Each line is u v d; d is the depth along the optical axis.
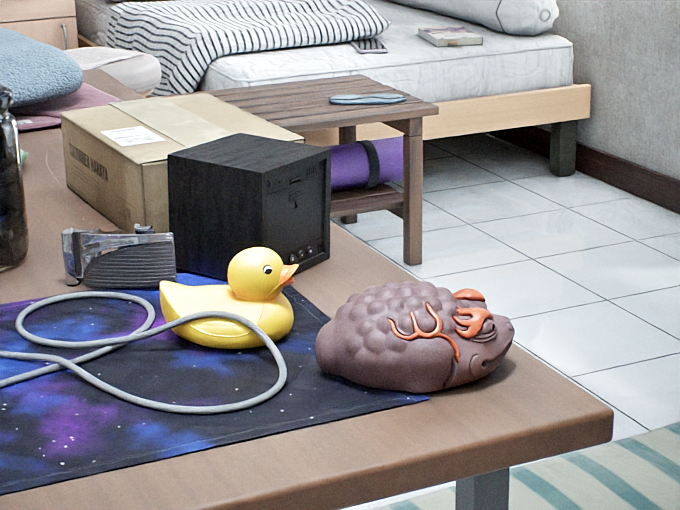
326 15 3.766
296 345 0.836
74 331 0.863
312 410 0.747
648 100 3.527
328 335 0.779
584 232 3.335
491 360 0.769
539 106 3.666
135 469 0.688
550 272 3.067
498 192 3.674
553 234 3.324
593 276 3.037
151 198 1.005
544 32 3.747
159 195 1.008
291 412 0.745
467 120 3.582
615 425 2.332
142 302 0.900
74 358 0.811
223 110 1.150
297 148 0.963
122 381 0.789
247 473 0.682
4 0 4.281
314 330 0.858
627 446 2.242
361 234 3.350
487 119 3.607
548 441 0.732
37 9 4.333
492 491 0.801
